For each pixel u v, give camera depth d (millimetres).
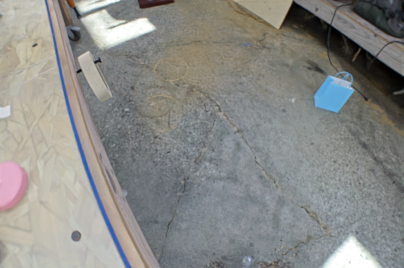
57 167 198
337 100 1415
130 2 2200
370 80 1752
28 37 312
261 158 1281
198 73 1614
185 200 1135
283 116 1450
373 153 1334
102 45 1768
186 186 1175
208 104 1466
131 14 2051
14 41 305
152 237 1027
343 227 1070
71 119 235
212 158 1267
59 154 205
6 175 175
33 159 200
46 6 372
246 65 1692
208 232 1055
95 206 182
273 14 1986
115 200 218
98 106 1420
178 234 1043
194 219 1086
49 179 191
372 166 1280
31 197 179
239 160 1268
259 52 1794
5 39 308
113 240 169
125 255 177
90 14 2068
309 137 1374
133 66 1630
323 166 1269
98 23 1964
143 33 1865
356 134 1411
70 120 231
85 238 166
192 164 1242
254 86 1577
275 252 1007
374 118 1506
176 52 1732
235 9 2178
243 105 1478
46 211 174
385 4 1286
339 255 991
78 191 188
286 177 1224
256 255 1000
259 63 1716
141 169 1210
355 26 1463
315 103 1527
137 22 1966
